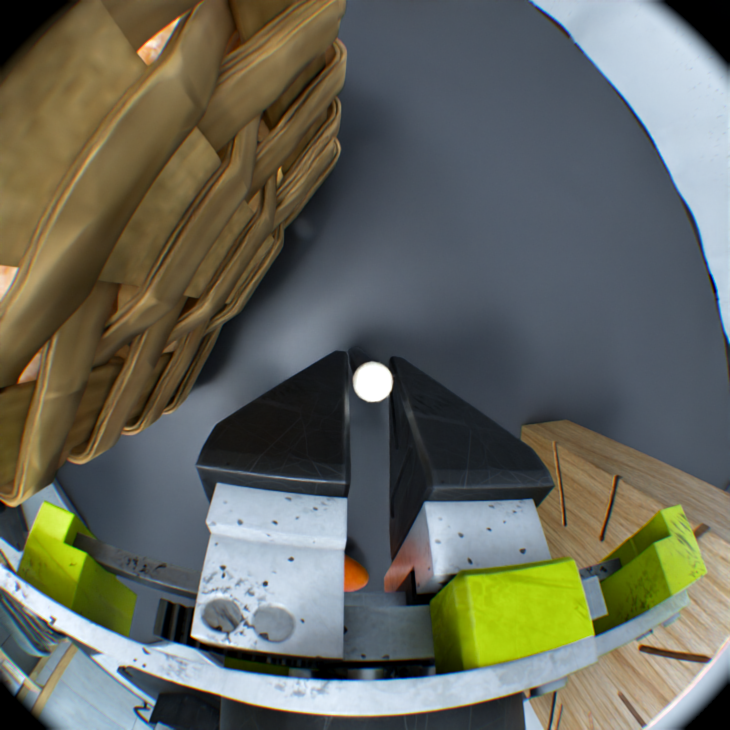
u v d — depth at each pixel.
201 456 0.054
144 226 0.051
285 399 0.076
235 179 0.066
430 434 0.070
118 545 0.214
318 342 0.209
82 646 0.231
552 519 0.179
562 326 0.220
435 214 0.204
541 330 0.219
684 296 0.229
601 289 0.220
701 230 0.219
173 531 0.216
